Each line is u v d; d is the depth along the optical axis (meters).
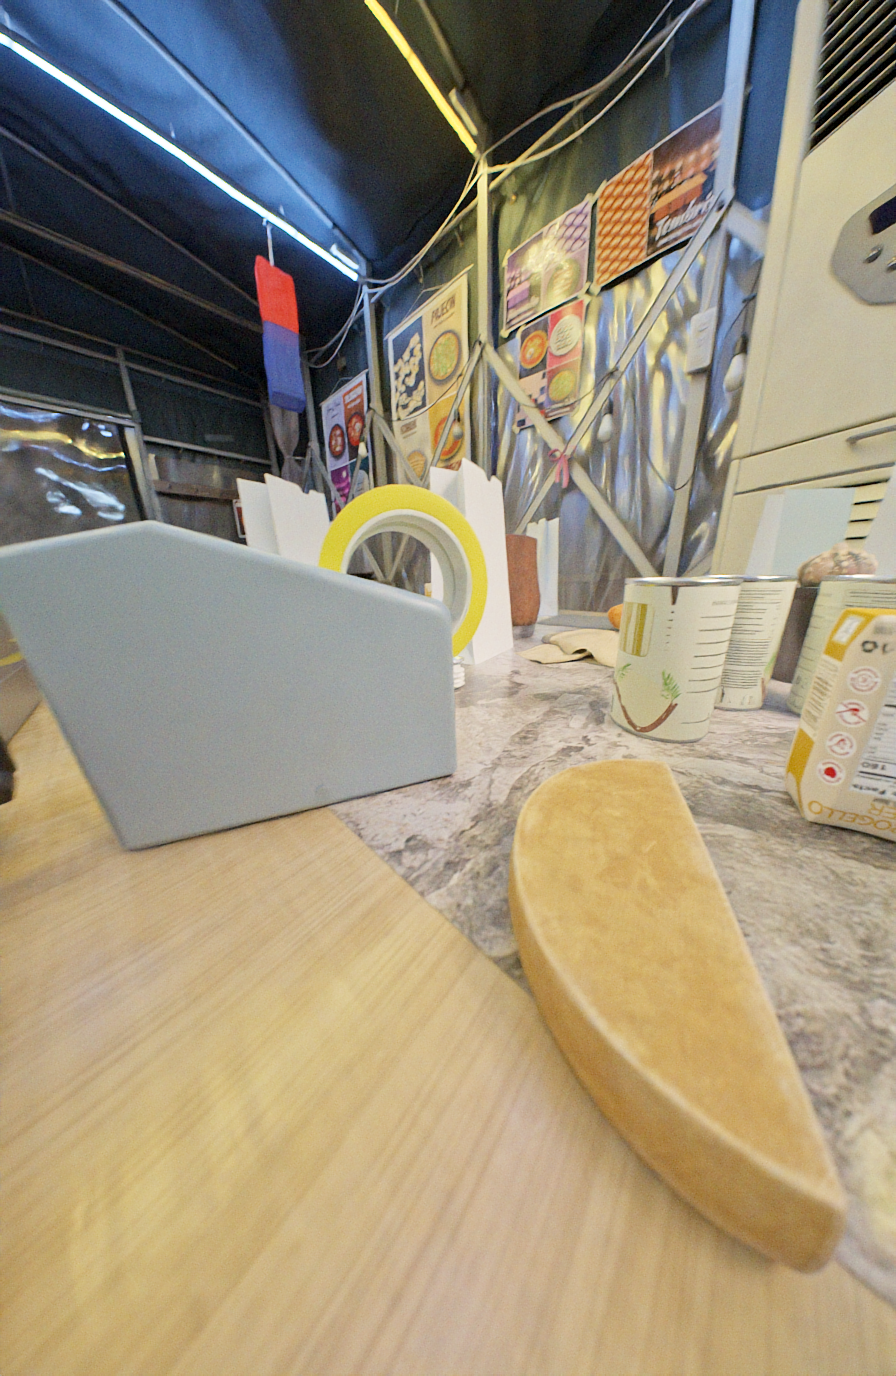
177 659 0.133
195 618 0.131
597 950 0.081
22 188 1.578
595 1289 0.053
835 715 0.143
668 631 0.215
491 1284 0.054
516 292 1.461
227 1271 0.055
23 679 0.315
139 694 0.131
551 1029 0.083
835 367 0.632
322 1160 0.068
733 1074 0.059
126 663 0.127
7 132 1.382
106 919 0.120
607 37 1.045
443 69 1.176
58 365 2.212
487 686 0.361
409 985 0.100
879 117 0.521
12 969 0.102
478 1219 0.061
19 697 0.295
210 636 0.135
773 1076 0.058
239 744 0.150
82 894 0.129
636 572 2.606
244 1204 0.062
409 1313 0.052
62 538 0.112
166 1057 0.084
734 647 0.268
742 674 0.271
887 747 0.132
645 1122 0.060
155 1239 0.058
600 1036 0.067
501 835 0.157
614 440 2.487
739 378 0.955
